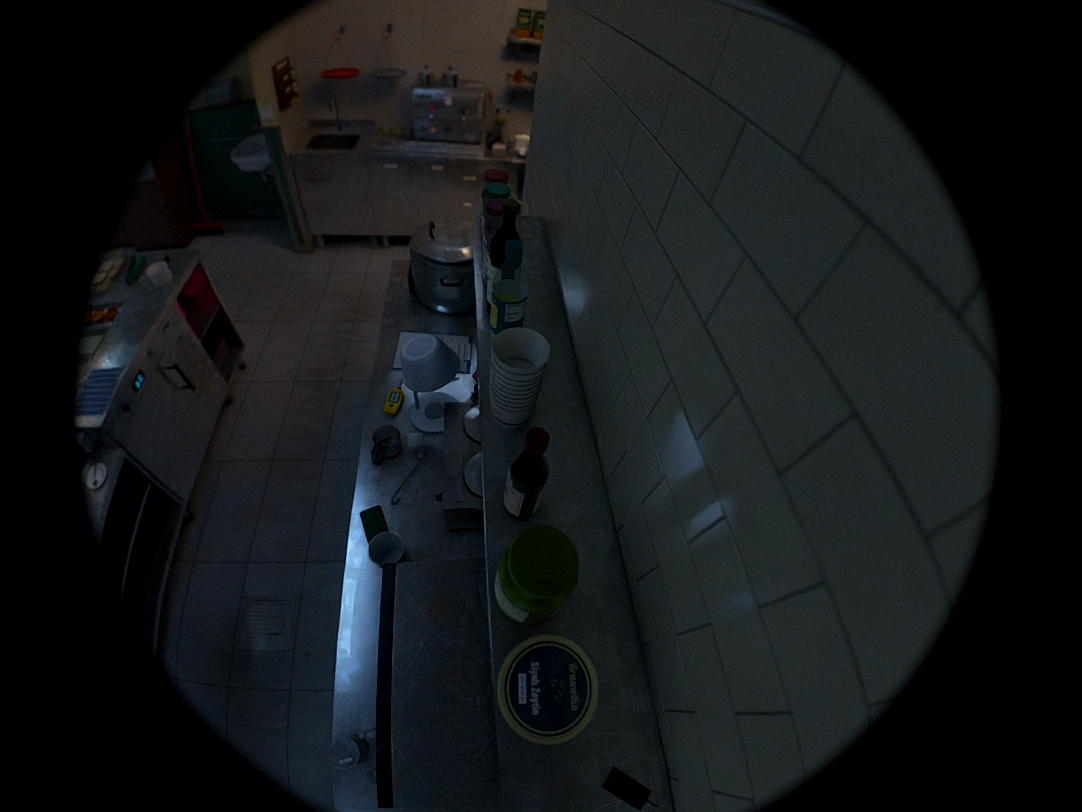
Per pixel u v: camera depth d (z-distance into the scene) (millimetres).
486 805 861
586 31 865
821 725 284
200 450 1997
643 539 648
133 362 1481
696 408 495
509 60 2955
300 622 1786
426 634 846
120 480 1591
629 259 688
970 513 192
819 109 285
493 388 776
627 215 691
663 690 567
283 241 3491
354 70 2788
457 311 1849
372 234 3438
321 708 1589
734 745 395
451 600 896
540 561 525
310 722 1545
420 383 1257
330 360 2747
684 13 458
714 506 459
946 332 209
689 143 485
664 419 576
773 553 363
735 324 419
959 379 202
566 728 481
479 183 3206
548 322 1085
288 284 3153
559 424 888
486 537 717
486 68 2984
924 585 217
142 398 1552
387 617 856
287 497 2138
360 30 2610
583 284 955
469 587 919
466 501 1154
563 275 1144
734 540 424
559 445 855
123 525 1484
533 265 1233
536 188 1539
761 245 373
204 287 2118
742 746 383
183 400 1859
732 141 403
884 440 256
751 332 394
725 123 411
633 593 686
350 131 3105
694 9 434
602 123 794
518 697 496
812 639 309
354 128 3152
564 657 533
